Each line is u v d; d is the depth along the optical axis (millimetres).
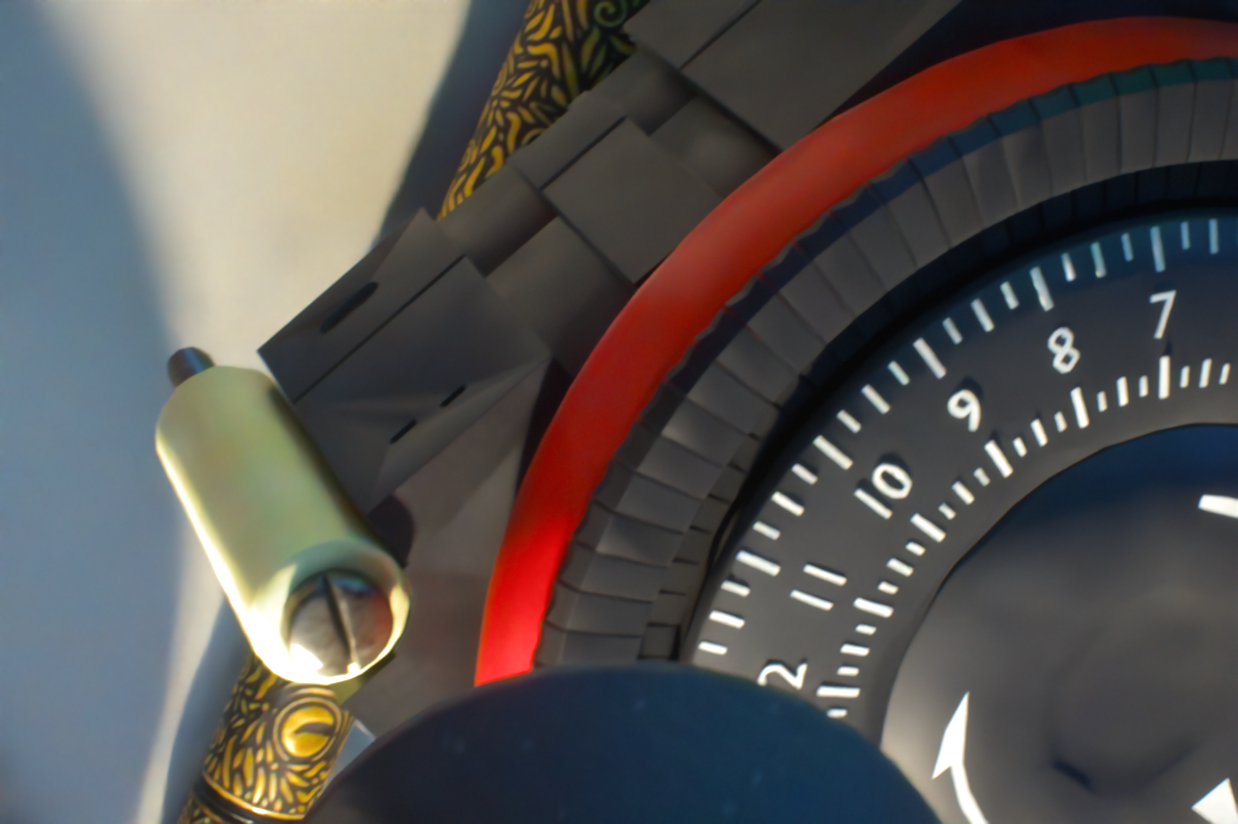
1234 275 132
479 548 137
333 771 191
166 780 188
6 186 173
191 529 183
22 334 176
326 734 181
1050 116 125
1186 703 143
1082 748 141
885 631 132
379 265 150
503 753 85
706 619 130
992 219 127
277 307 179
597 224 139
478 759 85
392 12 175
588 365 131
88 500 181
